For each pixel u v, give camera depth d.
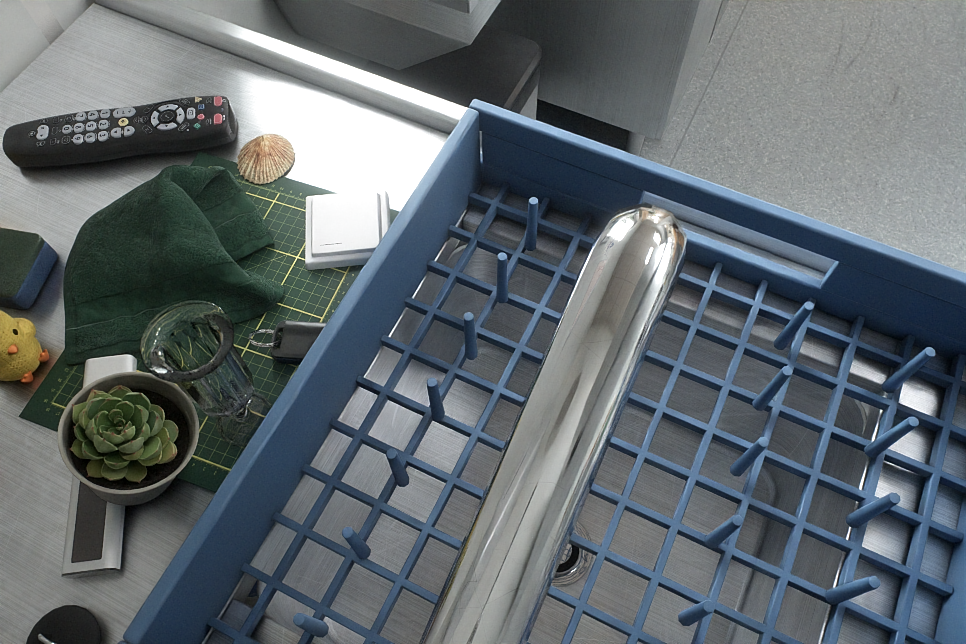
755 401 0.603
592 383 0.178
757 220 0.606
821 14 2.138
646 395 0.854
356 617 0.798
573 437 0.178
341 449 0.659
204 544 0.488
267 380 0.641
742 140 1.933
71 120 0.746
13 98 0.799
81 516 0.575
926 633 0.544
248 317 0.663
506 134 0.659
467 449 0.597
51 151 0.732
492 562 0.180
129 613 0.559
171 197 0.654
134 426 0.520
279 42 0.799
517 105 1.396
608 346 0.177
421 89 1.360
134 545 0.582
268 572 0.609
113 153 0.744
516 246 0.714
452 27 1.017
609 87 1.701
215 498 0.497
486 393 0.913
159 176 0.661
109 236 0.674
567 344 0.181
